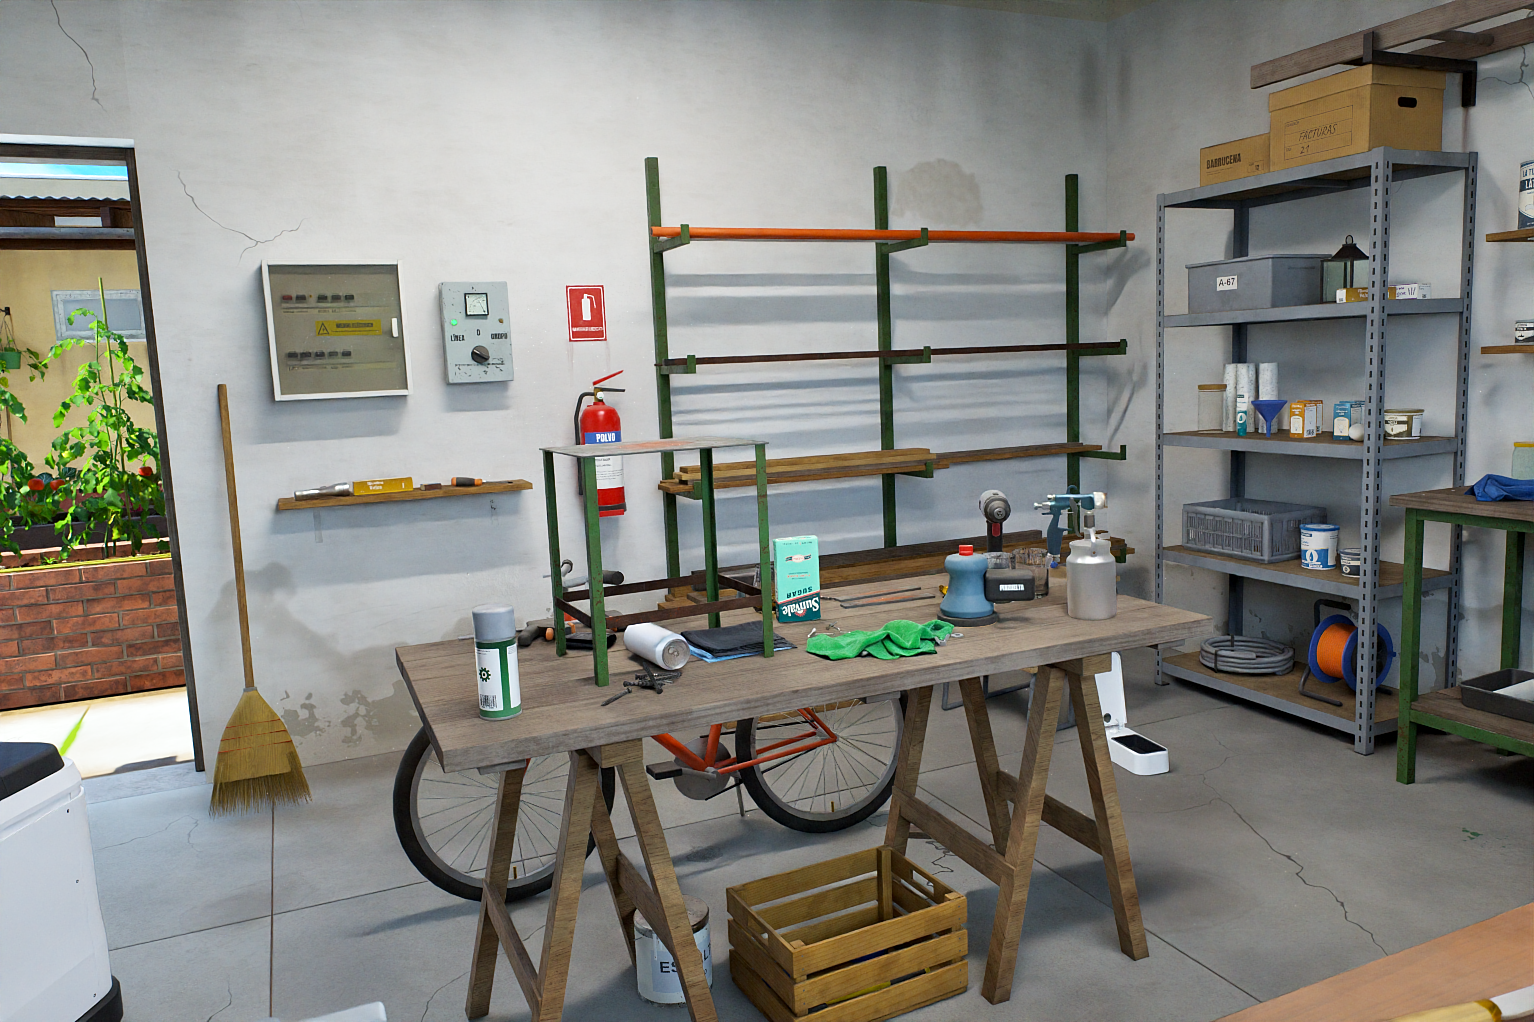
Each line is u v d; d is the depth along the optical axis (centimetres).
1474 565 352.3
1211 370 444.0
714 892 274.5
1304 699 372.5
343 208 362.8
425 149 371.3
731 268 420.5
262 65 348.9
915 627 205.5
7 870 199.7
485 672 173.5
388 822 325.9
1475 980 72.2
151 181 339.8
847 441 448.8
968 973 234.0
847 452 449.3
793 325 433.6
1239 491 435.8
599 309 400.9
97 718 440.6
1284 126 359.3
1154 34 455.4
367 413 372.4
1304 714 366.3
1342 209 383.7
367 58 361.1
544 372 395.4
